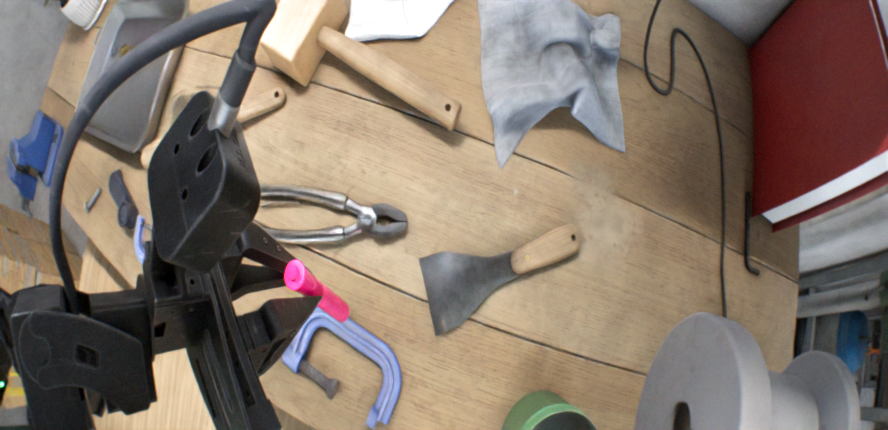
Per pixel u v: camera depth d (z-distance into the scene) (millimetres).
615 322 411
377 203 446
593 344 407
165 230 109
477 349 410
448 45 489
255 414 155
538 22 460
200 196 110
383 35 481
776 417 209
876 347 919
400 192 449
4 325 193
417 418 395
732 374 214
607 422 386
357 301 423
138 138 475
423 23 493
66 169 83
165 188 114
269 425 158
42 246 949
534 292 422
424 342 413
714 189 442
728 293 410
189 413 546
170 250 107
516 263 414
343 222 442
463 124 465
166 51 92
